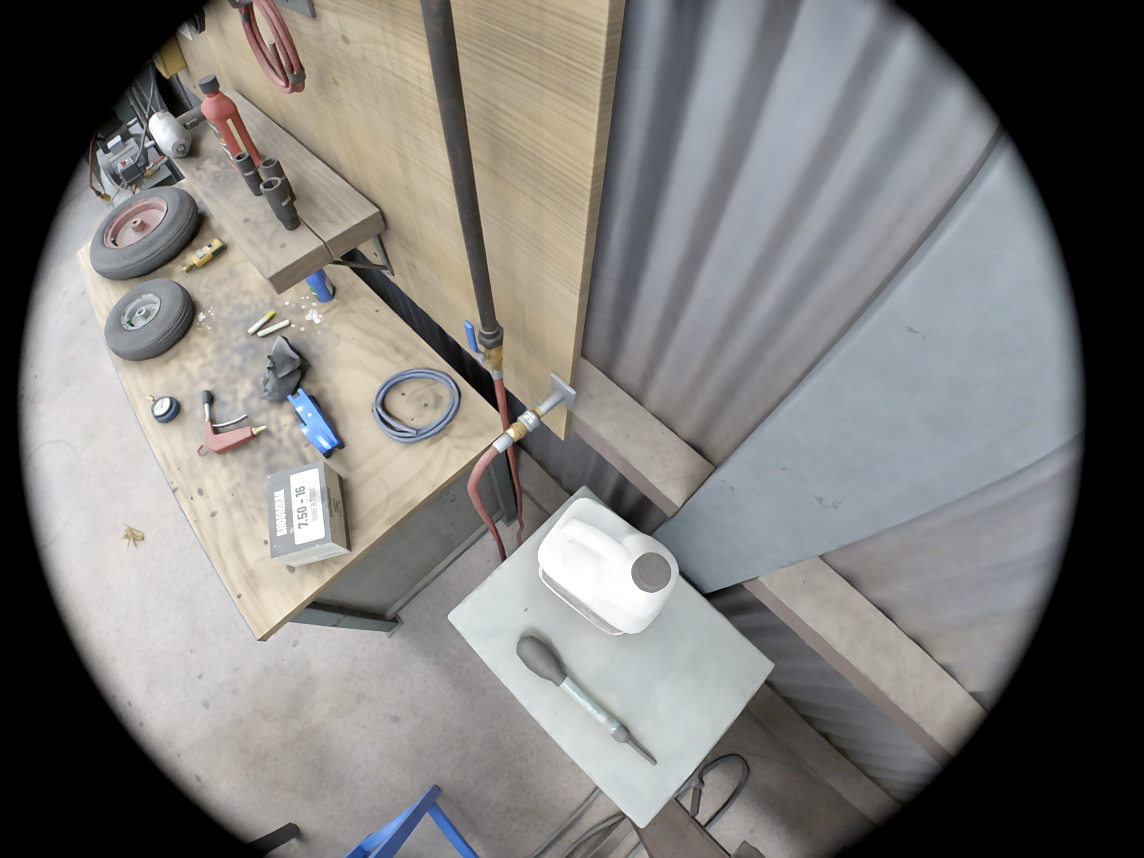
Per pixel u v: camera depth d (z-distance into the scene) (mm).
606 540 612
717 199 446
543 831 1351
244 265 1281
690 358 650
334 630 1629
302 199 796
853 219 362
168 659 1539
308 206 787
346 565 911
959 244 220
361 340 1161
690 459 758
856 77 290
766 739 1483
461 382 1109
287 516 850
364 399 1083
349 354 1141
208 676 1525
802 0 270
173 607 1630
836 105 316
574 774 1436
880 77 270
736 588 1018
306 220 770
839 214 362
